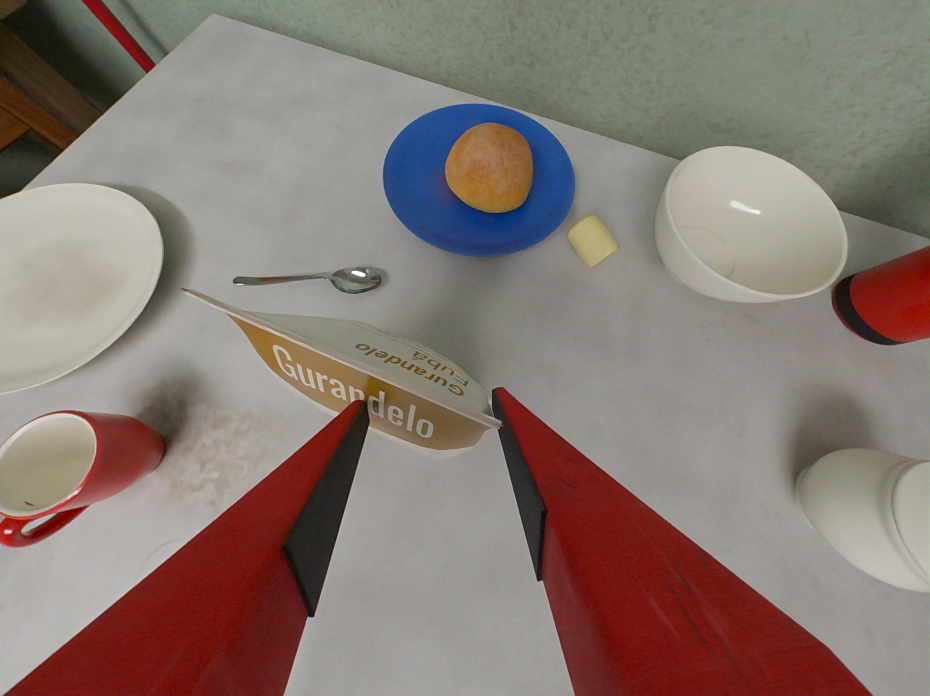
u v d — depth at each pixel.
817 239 0.253
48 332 0.248
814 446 0.254
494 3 0.300
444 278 0.286
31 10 0.531
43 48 0.614
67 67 0.642
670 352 0.273
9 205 0.268
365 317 0.270
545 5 0.288
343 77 0.361
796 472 0.247
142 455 0.202
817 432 0.257
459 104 0.327
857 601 0.221
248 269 0.280
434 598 0.210
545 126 0.351
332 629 0.203
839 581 0.224
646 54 0.294
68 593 0.202
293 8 0.372
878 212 0.345
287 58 0.367
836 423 0.260
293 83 0.354
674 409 0.258
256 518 0.059
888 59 0.244
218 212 0.297
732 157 0.267
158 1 0.428
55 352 0.240
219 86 0.348
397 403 0.106
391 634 0.203
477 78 0.369
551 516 0.058
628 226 0.314
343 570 0.213
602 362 0.268
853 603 0.220
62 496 0.191
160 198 0.299
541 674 0.200
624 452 0.245
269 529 0.056
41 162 0.840
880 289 0.261
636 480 0.239
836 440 0.256
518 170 0.267
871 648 0.213
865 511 0.190
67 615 0.199
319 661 0.197
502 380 0.259
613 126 0.363
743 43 0.264
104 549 0.210
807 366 0.275
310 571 0.061
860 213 0.353
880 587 0.224
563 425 0.250
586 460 0.071
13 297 0.255
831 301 0.297
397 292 0.279
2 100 0.431
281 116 0.338
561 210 0.294
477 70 0.361
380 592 0.210
